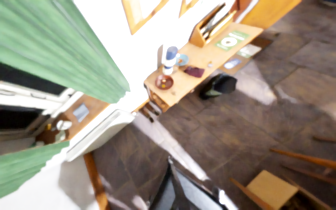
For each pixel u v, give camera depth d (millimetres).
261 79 1080
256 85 1078
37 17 166
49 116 819
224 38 667
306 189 748
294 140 850
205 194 827
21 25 159
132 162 1309
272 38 1170
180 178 925
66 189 1011
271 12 1106
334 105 830
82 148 886
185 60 716
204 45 685
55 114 832
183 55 728
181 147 1152
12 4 141
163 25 468
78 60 268
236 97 1112
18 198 736
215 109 1151
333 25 1002
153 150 1259
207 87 1045
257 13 1191
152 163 1214
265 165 864
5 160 396
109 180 1345
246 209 825
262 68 1110
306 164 785
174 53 508
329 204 693
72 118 798
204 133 1113
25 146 810
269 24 1177
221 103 1149
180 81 686
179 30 586
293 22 1144
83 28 245
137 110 1514
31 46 176
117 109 960
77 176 1189
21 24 158
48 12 158
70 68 255
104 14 281
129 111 1317
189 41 769
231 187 898
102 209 1139
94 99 773
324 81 898
